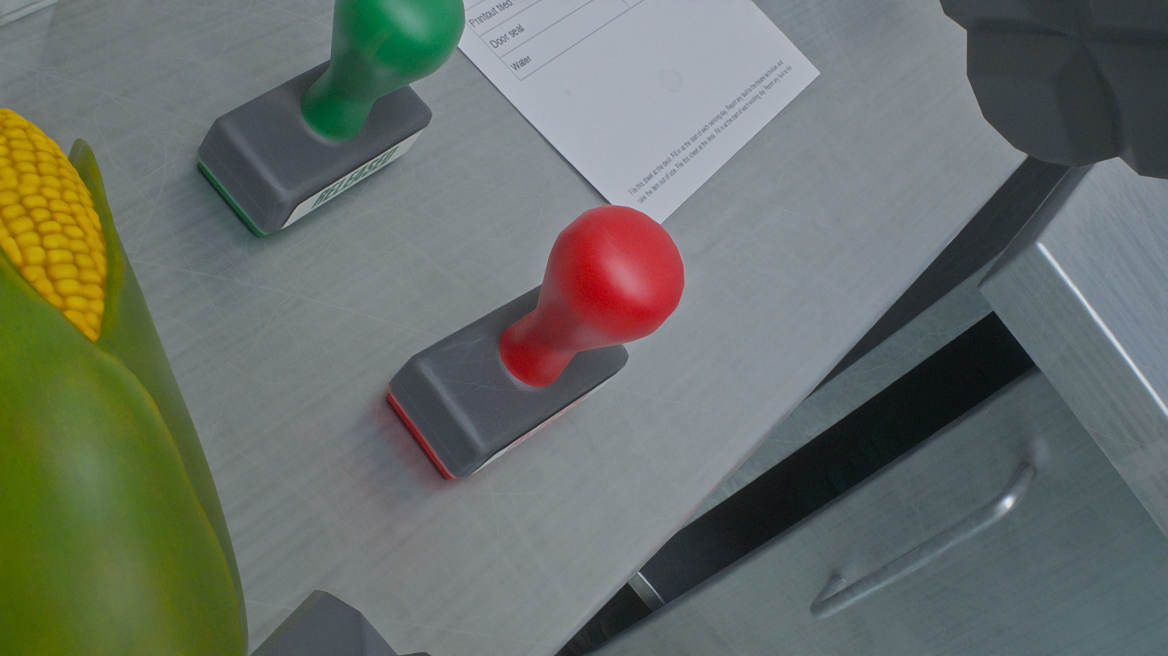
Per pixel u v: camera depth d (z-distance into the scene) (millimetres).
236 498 310
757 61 515
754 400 421
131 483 230
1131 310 589
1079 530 646
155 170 342
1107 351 571
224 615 237
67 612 219
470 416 333
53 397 230
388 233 375
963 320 657
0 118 268
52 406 230
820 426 732
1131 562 635
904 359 686
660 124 463
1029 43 82
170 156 347
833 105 531
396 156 380
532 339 340
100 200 274
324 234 362
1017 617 687
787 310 451
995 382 1033
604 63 463
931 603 716
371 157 361
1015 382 641
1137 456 582
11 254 243
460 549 337
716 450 402
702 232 447
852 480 952
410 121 372
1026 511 659
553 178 422
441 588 328
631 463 381
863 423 1032
